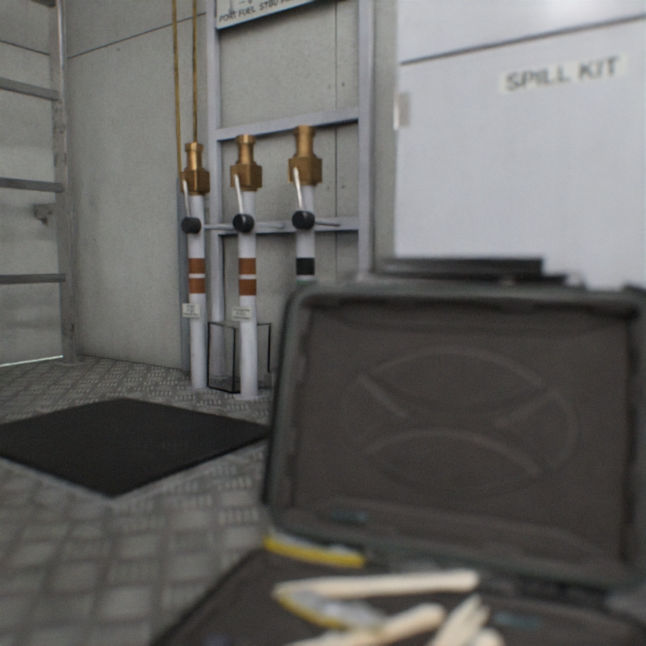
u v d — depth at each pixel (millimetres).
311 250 1345
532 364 636
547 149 800
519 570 585
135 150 1904
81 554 699
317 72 1497
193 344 1562
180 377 1750
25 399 1476
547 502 605
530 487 614
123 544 725
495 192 844
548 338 635
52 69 1869
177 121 1657
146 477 925
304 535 668
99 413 1309
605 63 750
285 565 638
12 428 1191
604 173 763
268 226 1512
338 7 1446
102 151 1997
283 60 1552
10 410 1368
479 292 652
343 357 715
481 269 656
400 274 685
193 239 1530
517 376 637
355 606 520
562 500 601
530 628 527
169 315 1883
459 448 644
